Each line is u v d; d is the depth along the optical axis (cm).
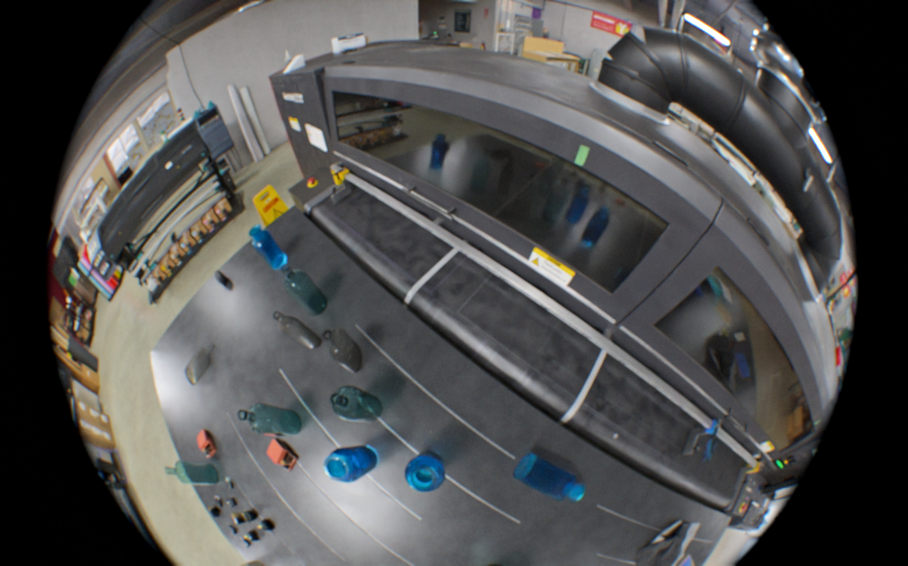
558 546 38.6
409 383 69.8
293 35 224.7
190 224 192.0
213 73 164.2
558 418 66.6
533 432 61.5
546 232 103.9
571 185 125.0
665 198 36.1
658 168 34.4
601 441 59.7
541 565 34.7
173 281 187.1
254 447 52.0
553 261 66.0
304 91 88.1
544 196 117.7
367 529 43.0
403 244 98.5
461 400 67.3
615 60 42.8
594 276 91.8
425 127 164.9
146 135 201.4
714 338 73.3
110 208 73.5
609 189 126.5
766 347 69.9
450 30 525.9
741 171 256.1
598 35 466.8
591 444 61.9
